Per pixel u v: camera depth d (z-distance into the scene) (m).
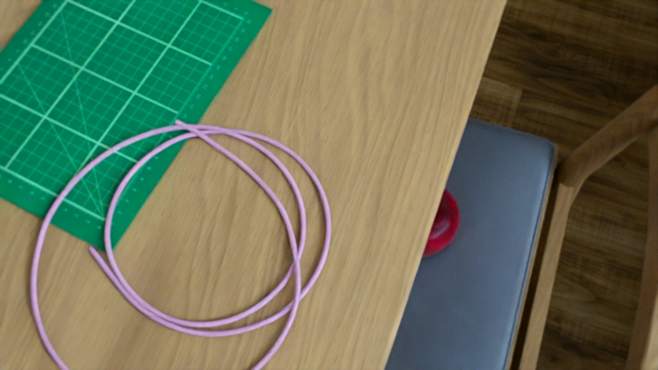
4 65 0.548
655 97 0.644
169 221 0.499
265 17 0.564
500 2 0.572
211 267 0.486
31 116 0.530
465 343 0.724
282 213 0.498
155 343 0.465
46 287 0.481
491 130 0.823
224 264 0.486
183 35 0.558
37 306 0.474
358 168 0.514
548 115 1.325
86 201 0.503
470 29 0.562
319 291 0.479
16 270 0.485
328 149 0.521
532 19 1.411
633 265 1.210
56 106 0.533
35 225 0.498
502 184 0.793
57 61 0.549
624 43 1.388
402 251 0.489
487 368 0.716
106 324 0.470
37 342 0.466
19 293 0.479
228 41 0.556
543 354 1.152
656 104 0.645
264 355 0.462
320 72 0.547
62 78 0.543
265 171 0.514
